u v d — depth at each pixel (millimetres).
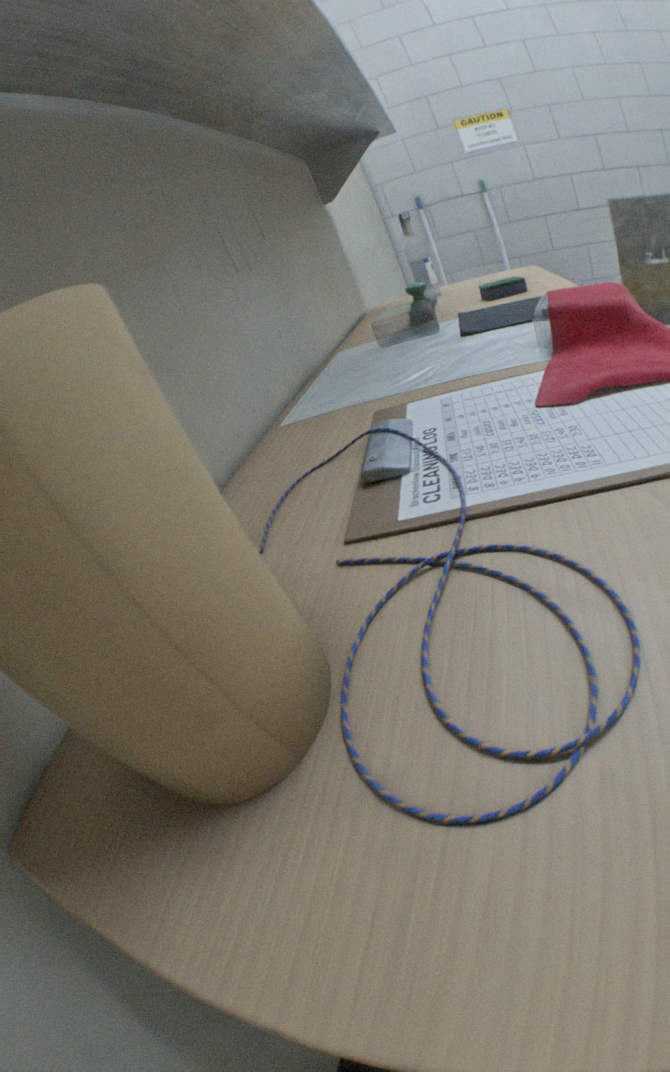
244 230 588
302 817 149
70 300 89
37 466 85
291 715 165
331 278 960
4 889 149
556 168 1520
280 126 591
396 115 1507
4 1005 93
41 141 226
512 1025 62
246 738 147
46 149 234
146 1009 184
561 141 1413
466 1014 70
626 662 150
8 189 209
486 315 665
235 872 135
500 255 1914
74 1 105
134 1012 173
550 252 1831
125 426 107
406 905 109
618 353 367
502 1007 69
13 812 182
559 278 802
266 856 138
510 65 1193
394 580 246
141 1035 162
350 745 168
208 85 346
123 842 156
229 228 546
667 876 81
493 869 110
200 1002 234
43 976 133
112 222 330
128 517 107
